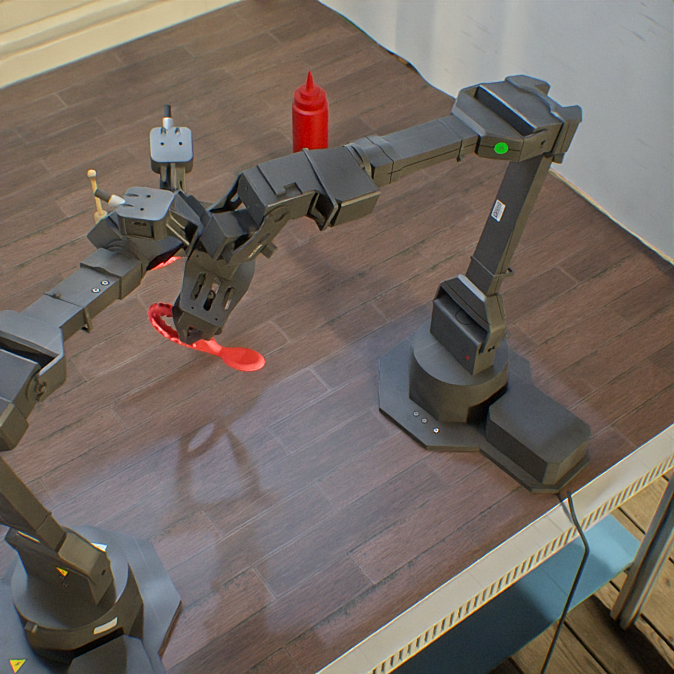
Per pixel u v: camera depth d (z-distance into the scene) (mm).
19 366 827
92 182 1530
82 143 1737
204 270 999
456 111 1054
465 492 1284
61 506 1265
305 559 1220
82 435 1337
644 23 1403
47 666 1120
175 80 1860
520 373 1400
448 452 1324
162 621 1156
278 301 1498
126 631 1136
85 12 465
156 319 1093
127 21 470
